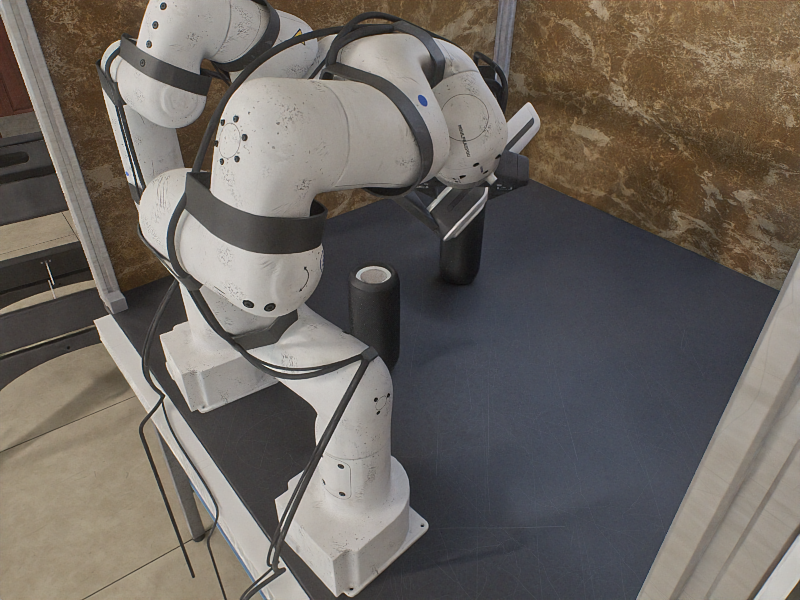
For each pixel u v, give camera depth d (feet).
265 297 1.364
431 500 2.559
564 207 4.696
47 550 5.009
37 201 5.275
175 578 4.832
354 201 4.590
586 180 4.672
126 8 3.022
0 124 11.197
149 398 3.024
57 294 7.871
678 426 2.909
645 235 4.368
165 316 3.539
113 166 3.341
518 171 2.235
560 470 2.693
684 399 3.055
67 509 5.321
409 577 2.286
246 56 2.330
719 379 3.175
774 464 0.563
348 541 2.131
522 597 2.230
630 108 4.164
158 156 2.701
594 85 4.313
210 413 2.936
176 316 3.540
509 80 4.893
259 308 1.383
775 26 3.315
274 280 1.349
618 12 3.976
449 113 1.759
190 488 4.722
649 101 4.039
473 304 3.673
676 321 3.566
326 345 1.933
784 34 3.296
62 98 3.029
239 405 2.981
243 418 2.913
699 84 3.746
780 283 3.813
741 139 3.674
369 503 2.180
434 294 3.750
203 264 1.398
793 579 0.567
